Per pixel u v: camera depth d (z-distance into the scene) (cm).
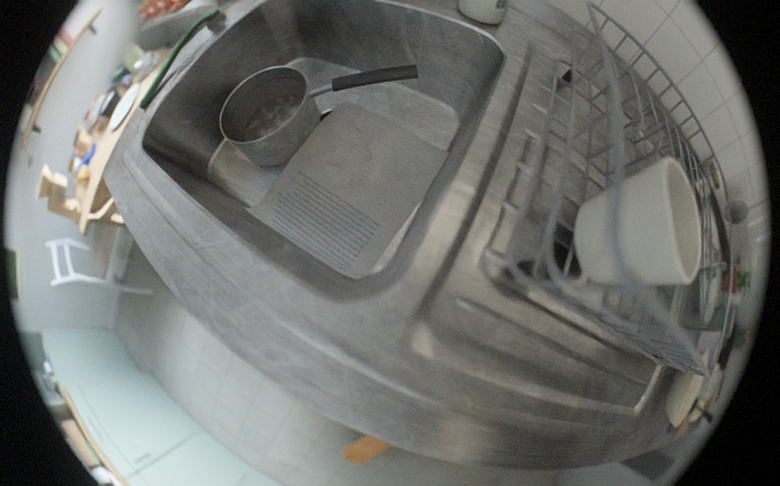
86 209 36.2
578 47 23.8
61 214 24.2
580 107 21.3
